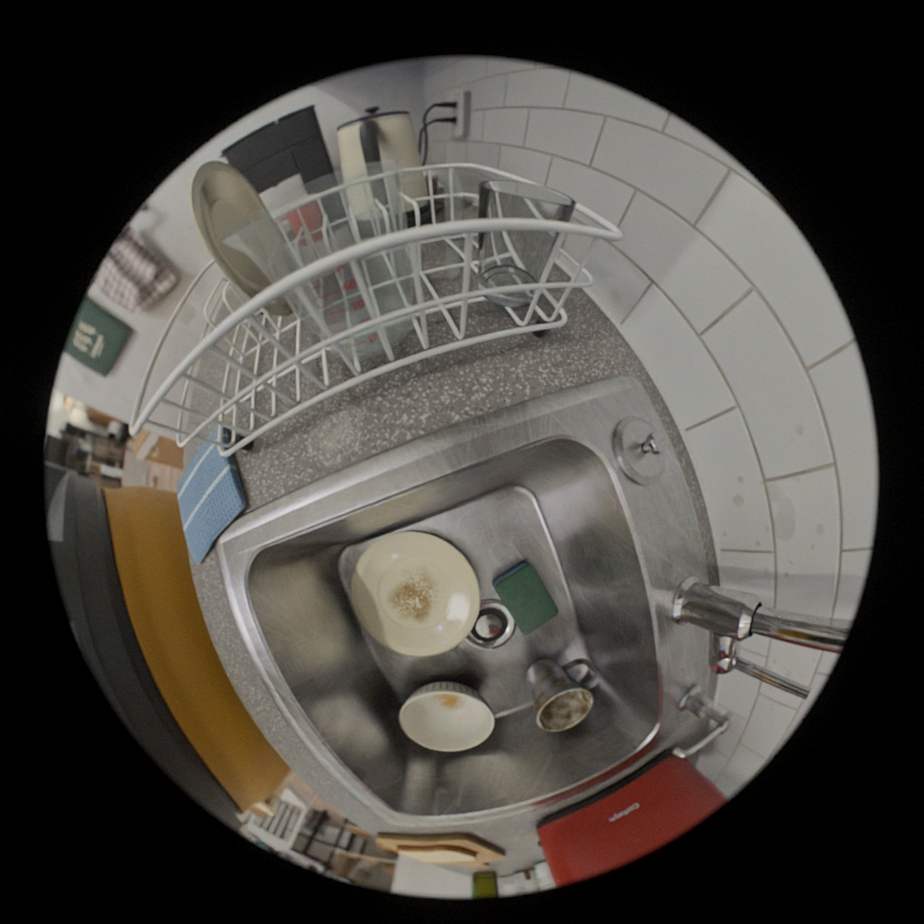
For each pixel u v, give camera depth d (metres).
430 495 0.199
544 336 0.191
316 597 0.236
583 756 0.129
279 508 0.155
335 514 0.156
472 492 0.277
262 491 0.162
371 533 0.296
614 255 0.143
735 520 0.123
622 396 0.177
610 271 0.162
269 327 0.203
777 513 0.074
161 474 1.094
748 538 0.107
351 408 0.175
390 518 0.236
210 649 0.160
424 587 0.301
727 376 0.100
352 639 0.259
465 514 0.327
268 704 0.116
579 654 0.280
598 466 0.176
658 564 0.147
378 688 0.243
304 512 0.156
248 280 0.100
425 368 0.182
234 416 0.152
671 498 0.158
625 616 0.179
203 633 0.164
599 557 0.210
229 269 0.066
